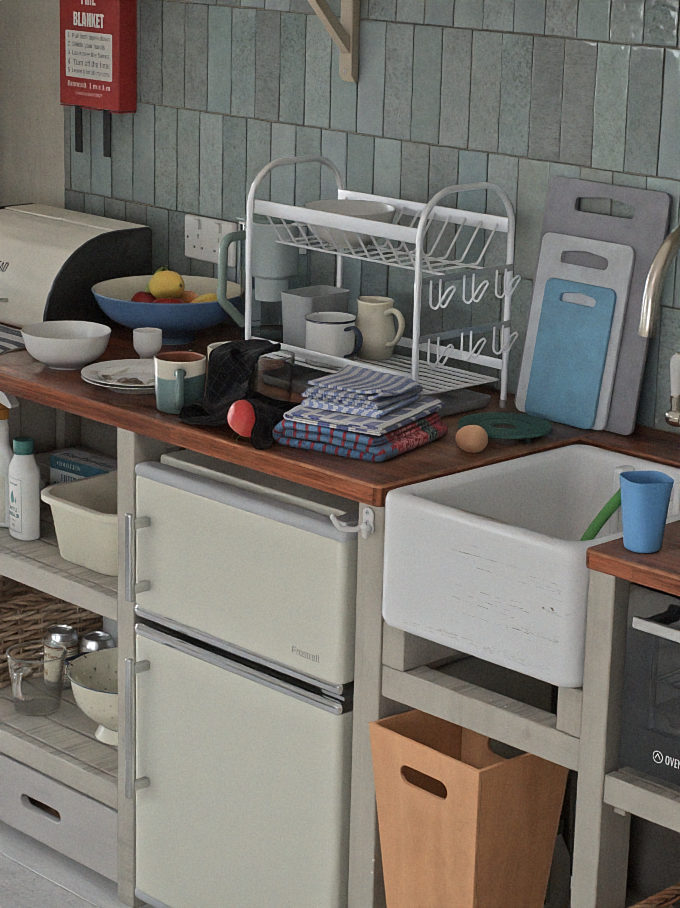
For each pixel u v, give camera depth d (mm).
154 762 3698
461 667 3526
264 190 4143
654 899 3117
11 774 4054
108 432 4625
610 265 3526
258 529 3405
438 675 3241
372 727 3278
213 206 4256
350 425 3318
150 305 3983
